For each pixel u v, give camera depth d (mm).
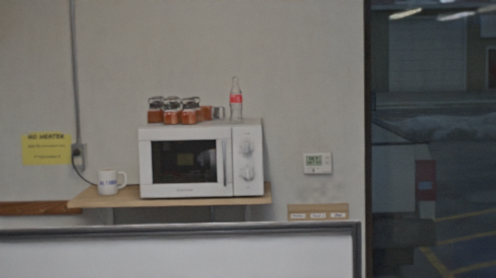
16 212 2952
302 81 2899
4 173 2958
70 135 2935
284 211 2958
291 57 2889
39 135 2937
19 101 2924
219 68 2898
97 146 2940
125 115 2924
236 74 2899
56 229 2245
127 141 2936
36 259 2286
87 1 2876
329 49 2883
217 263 2285
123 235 2245
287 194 2950
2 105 2927
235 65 2895
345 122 2914
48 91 2918
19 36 2895
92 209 2969
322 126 2917
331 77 2895
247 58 2892
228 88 2906
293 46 2884
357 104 2905
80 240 2278
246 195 2648
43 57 2903
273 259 2283
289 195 2950
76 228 2252
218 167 2563
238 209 2960
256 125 2577
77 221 2975
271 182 2945
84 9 2880
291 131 2921
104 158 2945
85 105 2922
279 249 2279
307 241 2276
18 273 2291
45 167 2952
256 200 2583
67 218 2974
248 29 2879
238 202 2584
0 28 2893
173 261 2285
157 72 2903
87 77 2909
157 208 2964
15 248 2282
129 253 2282
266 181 2940
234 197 2615
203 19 2877
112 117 2926
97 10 2880
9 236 2248
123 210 2967
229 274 2289
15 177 2959
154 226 2261
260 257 2282
